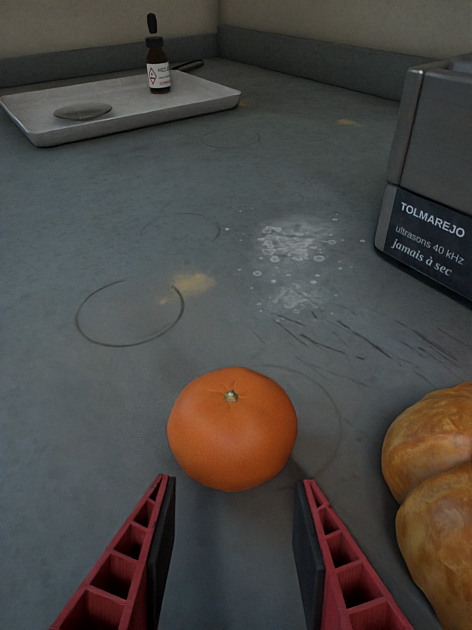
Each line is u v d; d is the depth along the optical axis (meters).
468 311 0.263
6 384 0.228
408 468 0.150
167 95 0.691
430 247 0.264
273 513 0.171
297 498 0.120
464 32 0.539
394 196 0.273
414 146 0.249
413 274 0.295
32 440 0.201
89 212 0.383
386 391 0.217
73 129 0.519
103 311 0.274
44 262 0.321
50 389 0.225
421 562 0.127
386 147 0.489
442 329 0.251
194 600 0.149
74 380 0.229
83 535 0.167
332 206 0.378
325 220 0.359
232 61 0.923
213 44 0.953
